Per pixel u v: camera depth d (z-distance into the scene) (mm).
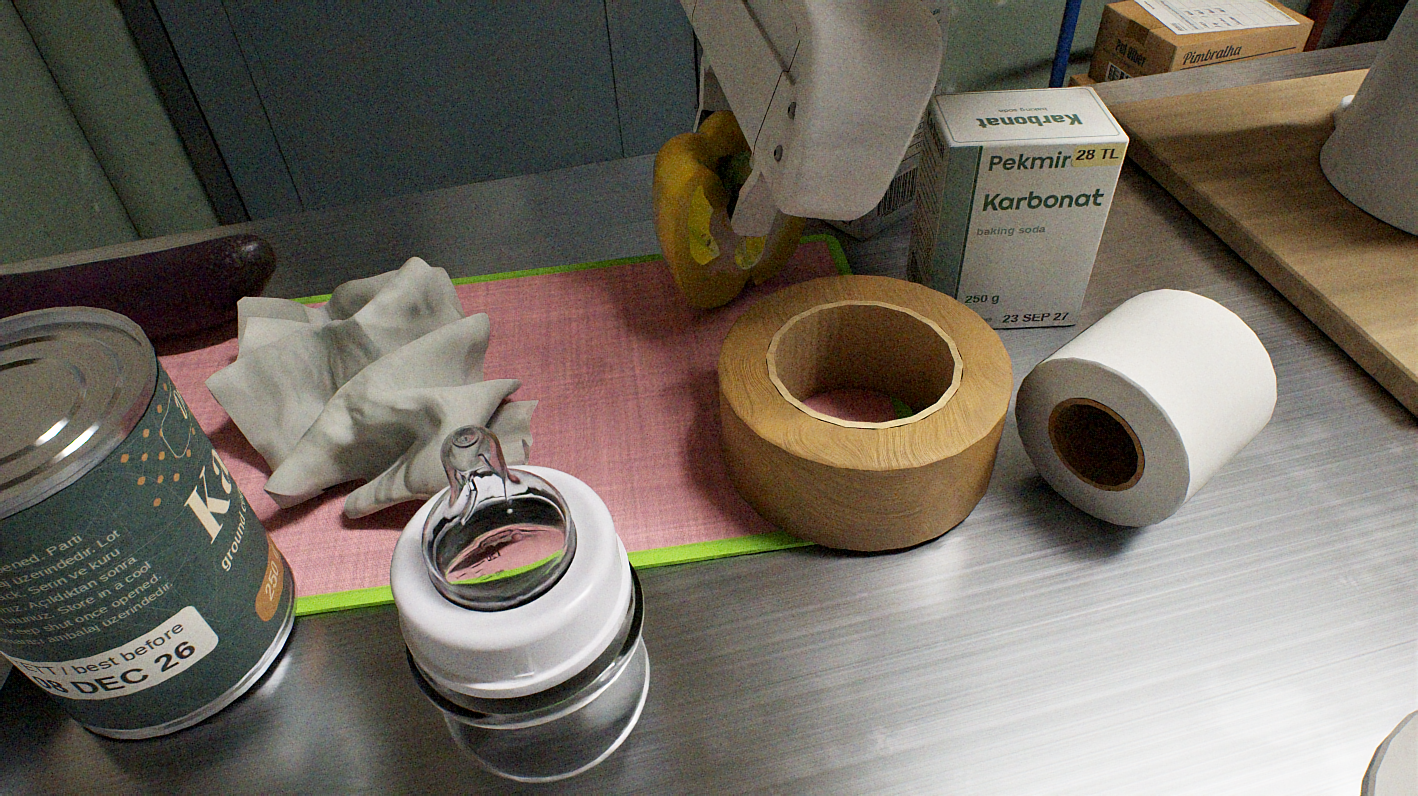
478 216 544
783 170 330
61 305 437
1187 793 279
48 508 238
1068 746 292
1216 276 465
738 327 375
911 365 390
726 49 389
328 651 333
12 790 299
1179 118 554
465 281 492
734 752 297
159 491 265
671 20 1604
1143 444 319
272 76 1512
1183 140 535
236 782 298
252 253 439
